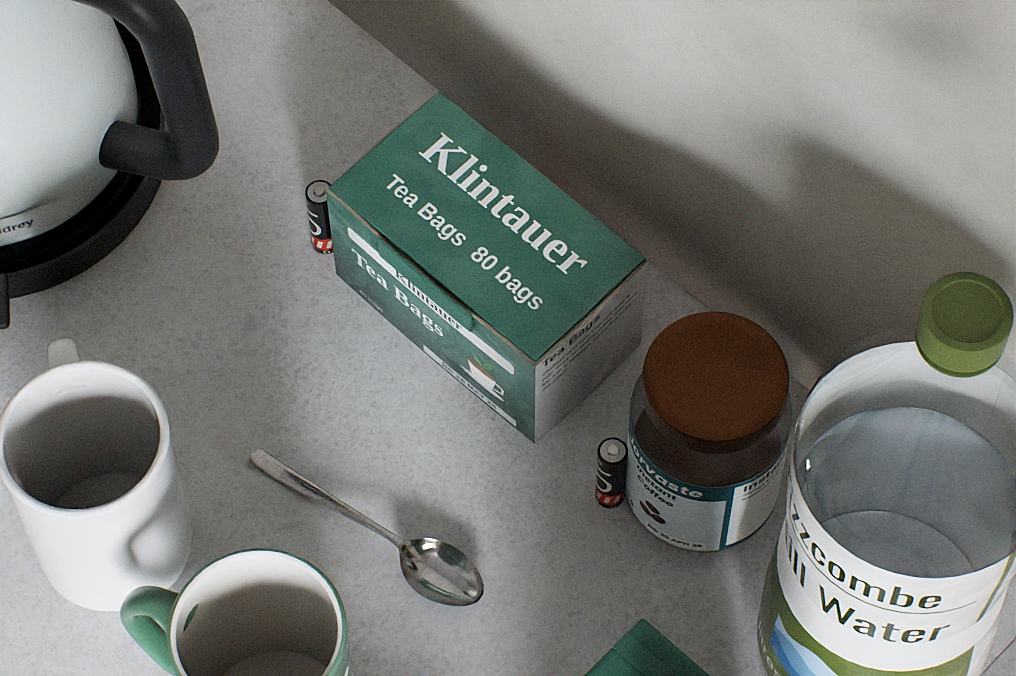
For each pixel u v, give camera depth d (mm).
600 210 1404
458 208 1264
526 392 1258
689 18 1197
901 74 1099
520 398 1269
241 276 1343
